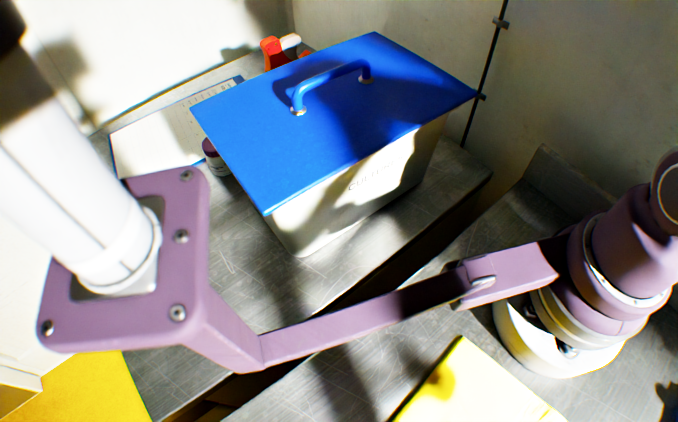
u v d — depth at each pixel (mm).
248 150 344
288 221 371
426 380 342
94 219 72
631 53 325
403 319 248
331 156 336
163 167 572
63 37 576
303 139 351
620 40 328
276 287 447
